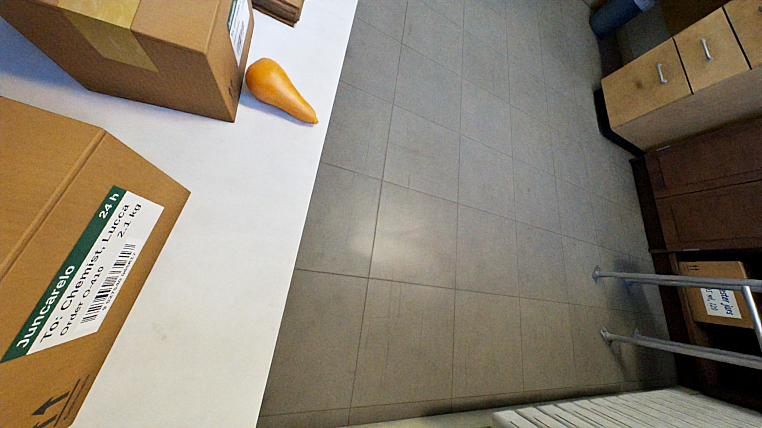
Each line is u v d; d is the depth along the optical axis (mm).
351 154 705
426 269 724
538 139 1172
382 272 661
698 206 1253
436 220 784
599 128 1516
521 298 868
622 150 1593
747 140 1154
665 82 1236
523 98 1201
